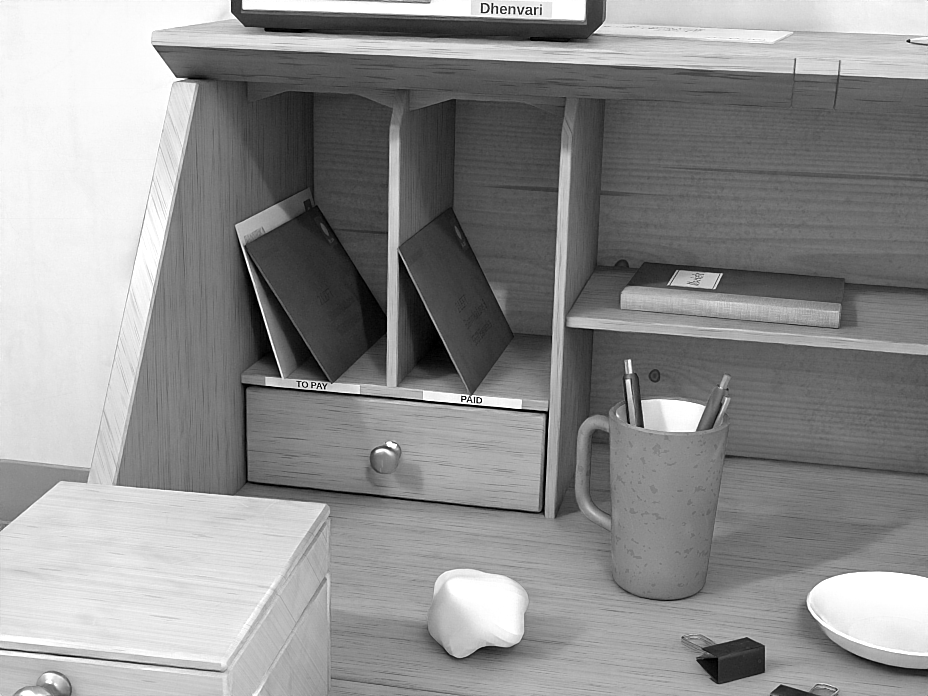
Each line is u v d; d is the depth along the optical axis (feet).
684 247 3.762
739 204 3.704
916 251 3.643
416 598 3.004
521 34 3.032
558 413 3.359
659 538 2.965
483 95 3.277
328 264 3.760
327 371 3.440
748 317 3.304
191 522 2.445
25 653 2.050
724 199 3.708
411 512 3.443
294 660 2.366
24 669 2.053
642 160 3.726
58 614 2.113
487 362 3.576
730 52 2.890
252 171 3.469
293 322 3.416
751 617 2.959
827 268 3.699
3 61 4.142
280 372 3.456
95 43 4.070
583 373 3.726
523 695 2.635
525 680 2.688
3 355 4.388
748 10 3.685
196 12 3.987
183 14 3.996
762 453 3.860
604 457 3.835
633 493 2.960
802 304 3.300
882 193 3.624
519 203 3.822
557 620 2.925
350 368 3.562
